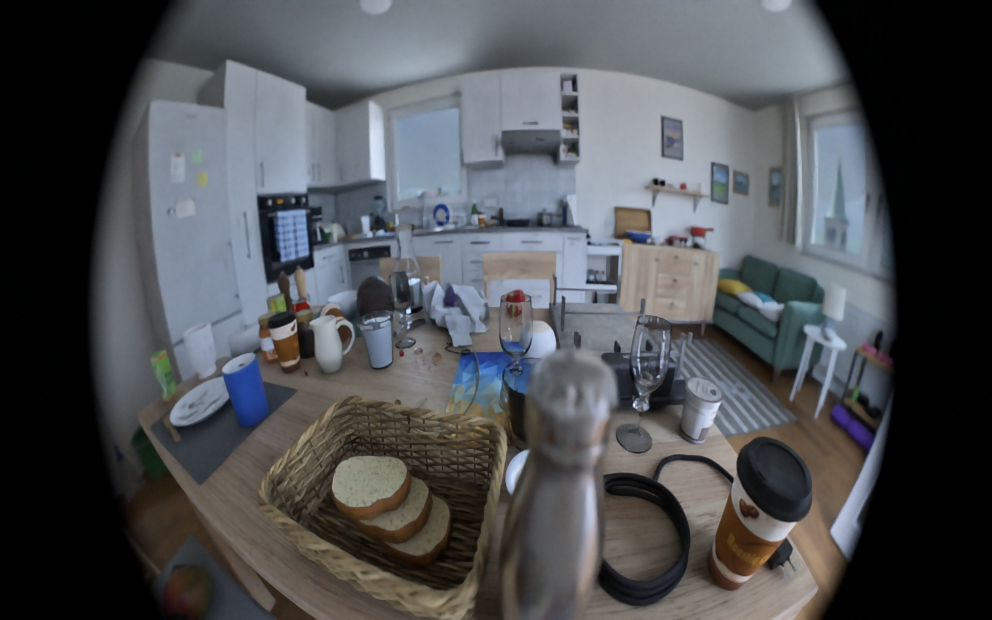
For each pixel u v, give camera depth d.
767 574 0.131
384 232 2.959
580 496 0.103
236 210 1.300
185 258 0.885
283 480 0.217
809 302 1.350
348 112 2.493
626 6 1.324
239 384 0.334
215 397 0.400
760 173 2.123
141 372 0.787
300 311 0.620
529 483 0.115
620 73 2.309
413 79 2.549
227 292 1.222
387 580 0.141
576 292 2.435
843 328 1.027
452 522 0.252
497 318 0.842
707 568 0.170
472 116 2.371
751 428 1.192
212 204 1.043
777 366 1.426
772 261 2.078
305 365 0.580
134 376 0.725
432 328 0.785
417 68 2.329
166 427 0.279
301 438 0.253
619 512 0.259
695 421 0.316
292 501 0.222
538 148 2.481
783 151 1.616
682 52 1.624
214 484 0.234
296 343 0.553
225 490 0.234
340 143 2.598
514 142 2.270
